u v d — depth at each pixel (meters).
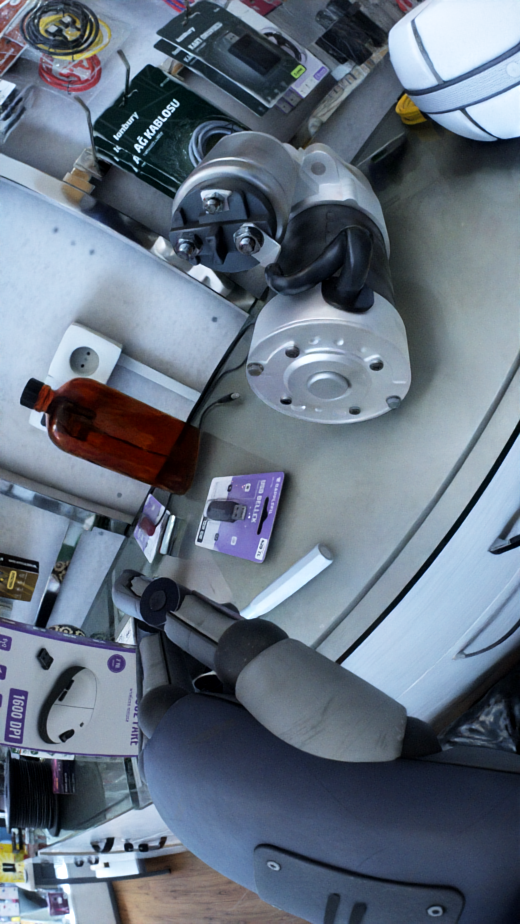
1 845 0.799
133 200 0.372
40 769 0.451
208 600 0.100
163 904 0.905
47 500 0.475
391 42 0.133
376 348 0.152
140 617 0.103
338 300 0.143
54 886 0.677
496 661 0.537
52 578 0.544
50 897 0.948
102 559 0.590
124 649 0.244
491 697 0.461
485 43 0.085
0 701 0.167
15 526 0.501
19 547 0.519
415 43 0.116
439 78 0.131
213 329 0.490
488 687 0.683
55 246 0.363
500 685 0.481
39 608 0.560
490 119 0.140
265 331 0.162
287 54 0.217
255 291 0.486
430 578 0.164
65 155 0.310
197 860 1.012
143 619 0.096
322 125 0.375
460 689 0.490
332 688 0.059
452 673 0.346
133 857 0.786
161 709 0.067
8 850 0.781
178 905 0.850
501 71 0.097
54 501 0.480
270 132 0.379
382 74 0.361
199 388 0.522
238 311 0.491
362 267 0.129
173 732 0.059
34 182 0.294
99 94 0.281
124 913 1.005
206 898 0.804
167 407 0.516
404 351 0.152
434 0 0.082
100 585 0.613
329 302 0.145
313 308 0.148
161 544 0.340
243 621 0.085
